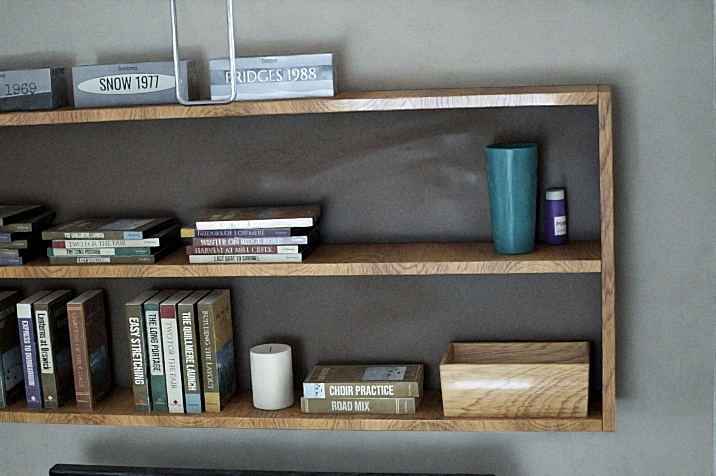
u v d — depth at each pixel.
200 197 2.250
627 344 2.177
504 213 2.046
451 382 2.074
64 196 2.294
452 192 2.172
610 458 2.218
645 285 2.153
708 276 2.132
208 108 2.049
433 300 2.212
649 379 2.181
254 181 2.228
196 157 2.238
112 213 2.284
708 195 2.107
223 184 2.238
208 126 2.224
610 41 2.089
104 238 2.133
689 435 2.187
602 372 2.016
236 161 2.227
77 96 2.128
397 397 2.117
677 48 2.072
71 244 2.144
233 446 2.335
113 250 2.135
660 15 2.067
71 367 2.284
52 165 2.287
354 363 2.257
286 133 2.203
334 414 2.133
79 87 2.125
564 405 2.051
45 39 2.254
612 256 1.978
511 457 2.249
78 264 2.151
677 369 2.170
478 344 2.190
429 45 2.142
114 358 2.335
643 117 2.103
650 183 2.121
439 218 2.184
